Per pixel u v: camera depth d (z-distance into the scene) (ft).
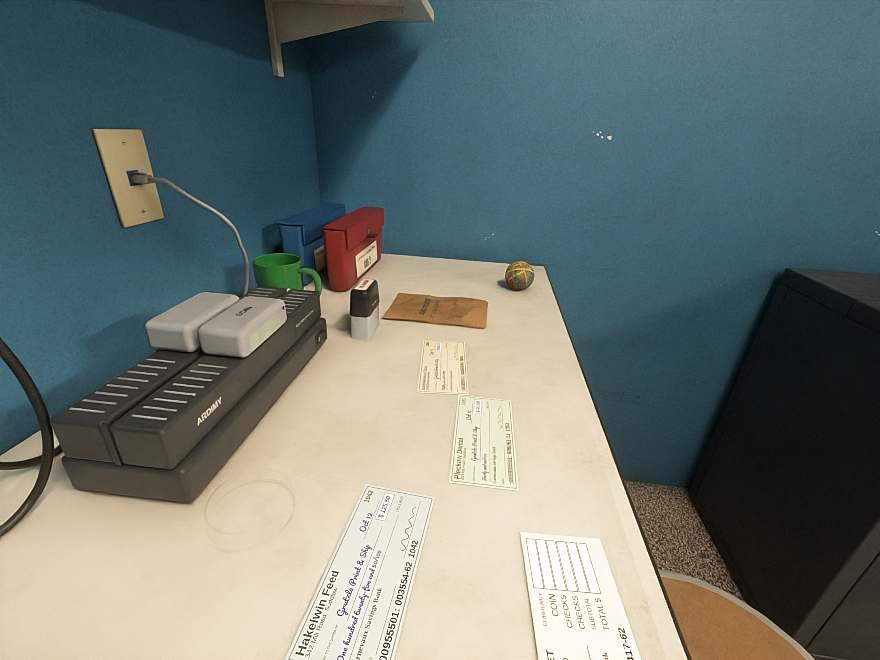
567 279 3.790
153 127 1.865
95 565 1.058
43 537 1.122
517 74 3.150
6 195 1.336
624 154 3.294
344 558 1.093
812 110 3.033
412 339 2.247
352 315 2.149
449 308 2.622
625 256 3.637
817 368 3.032
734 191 3.315
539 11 2.971
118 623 0.943
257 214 2.752
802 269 3.395
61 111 1.477
